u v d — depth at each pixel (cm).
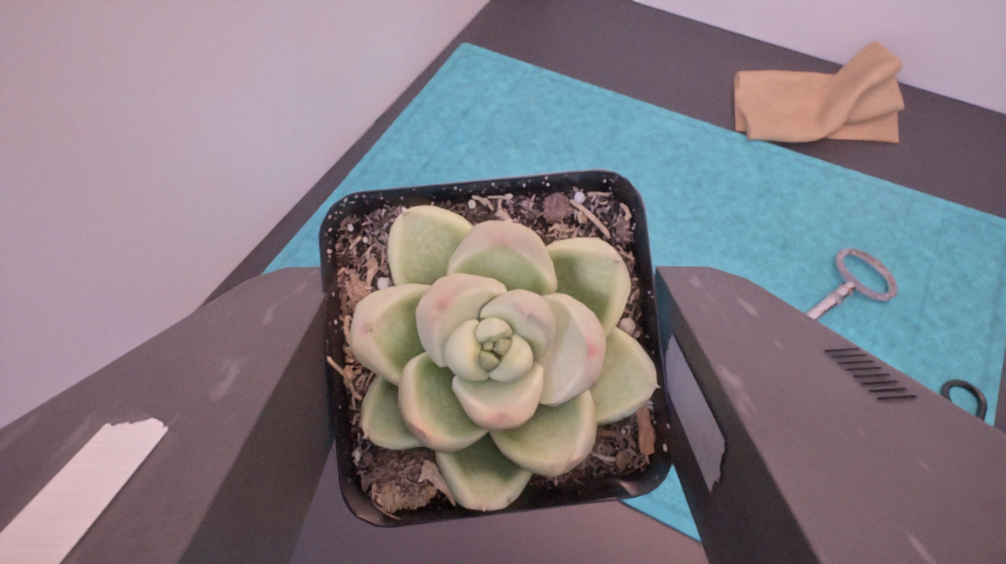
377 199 10.7
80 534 5.7
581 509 42.5
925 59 60.2
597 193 10.9
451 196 11.0
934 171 56.9
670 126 60.6
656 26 69.2
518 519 42.3
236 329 9.0
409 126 61.9
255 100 48.0
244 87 46.5
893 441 6.9
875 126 59.2
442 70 66.1
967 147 58.2
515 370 8.4
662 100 63.1
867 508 6.0
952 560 5.5
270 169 52.7
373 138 61.8
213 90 44.2
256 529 7.2
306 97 52.8
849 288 49.0
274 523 7.7
